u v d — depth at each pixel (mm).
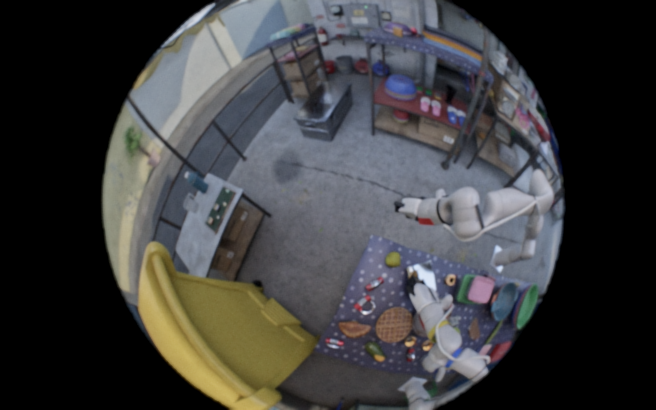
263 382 360
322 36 2063
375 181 1775
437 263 718
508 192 241
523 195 210
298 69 1898
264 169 2077
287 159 2069
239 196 1304
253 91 3064
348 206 1723
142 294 310
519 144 1584
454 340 245
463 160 1691
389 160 1841
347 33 1978
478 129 1483
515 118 713
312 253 1607
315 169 1944
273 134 2298
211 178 1458
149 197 2590
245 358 464
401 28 730
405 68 2263
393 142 1923
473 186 1553
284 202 1854
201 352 249
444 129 1498
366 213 1668
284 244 1681
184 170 2549
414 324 612
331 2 1323
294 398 859
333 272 1511
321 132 1947
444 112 1363
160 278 371
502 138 1324
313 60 1976
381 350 569
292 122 2325
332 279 1487
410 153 1834
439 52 718
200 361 240
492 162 1301
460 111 1288
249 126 2513
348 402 829
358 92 2388
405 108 1434
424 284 566
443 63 1890
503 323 411
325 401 864
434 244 1438
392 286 722
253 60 4090
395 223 1584
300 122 1906
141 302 289
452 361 204
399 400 714
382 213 1641
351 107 2258
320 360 1163
